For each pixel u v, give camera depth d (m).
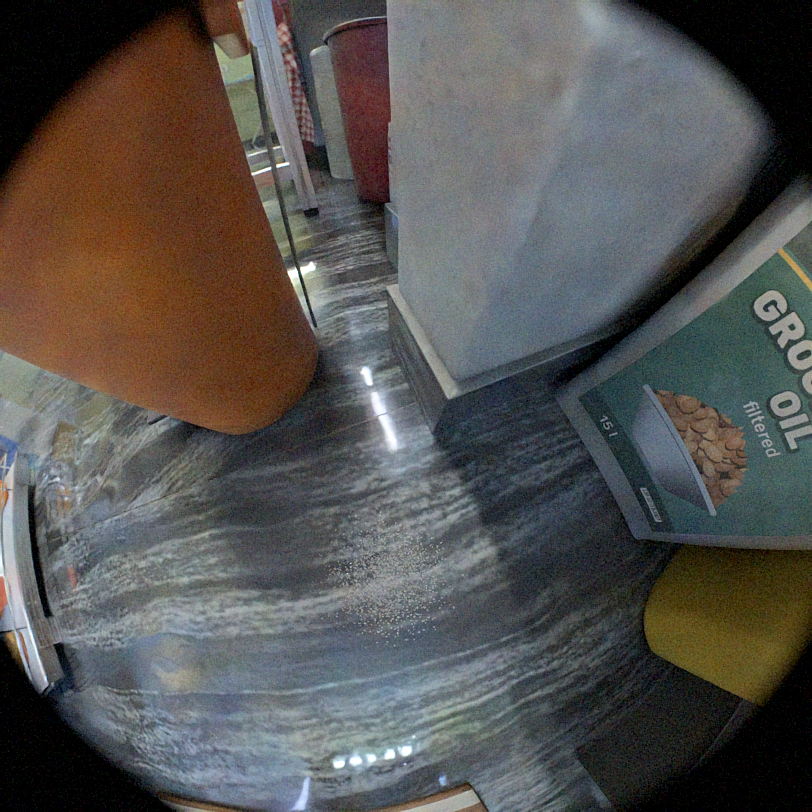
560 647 0.145
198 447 0.222
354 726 0.111
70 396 0.242
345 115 0.286
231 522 0.192
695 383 0.101
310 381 0.256
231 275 0.106
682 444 0.121
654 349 0.125
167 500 0.193
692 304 0.087
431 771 0.084
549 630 0.154
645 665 0.116
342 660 0.144
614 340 0.208
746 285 0.051
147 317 0.074
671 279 0.129
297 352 0.211
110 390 0.087
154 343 0.085
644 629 0.134
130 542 0.164
